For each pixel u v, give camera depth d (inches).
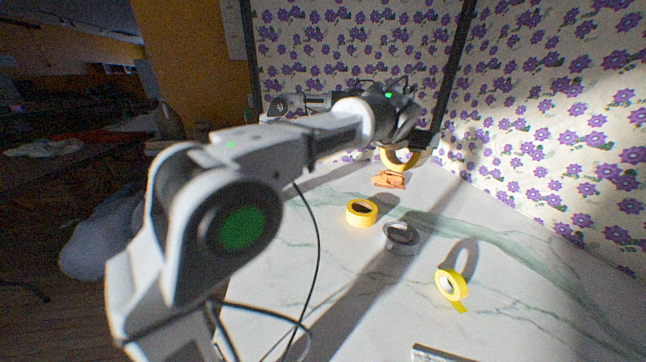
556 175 25.75
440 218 29.16
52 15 221.05
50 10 205.59
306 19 34.96
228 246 4.25
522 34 28.54
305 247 24.44
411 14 36.20
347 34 36.65
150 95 224.92
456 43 38.12
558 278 20.25
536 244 24.41
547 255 22.88
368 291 19.31
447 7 36.25
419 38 38.15
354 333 16.13
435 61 40.38
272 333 16.19
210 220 3.77
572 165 24.19
